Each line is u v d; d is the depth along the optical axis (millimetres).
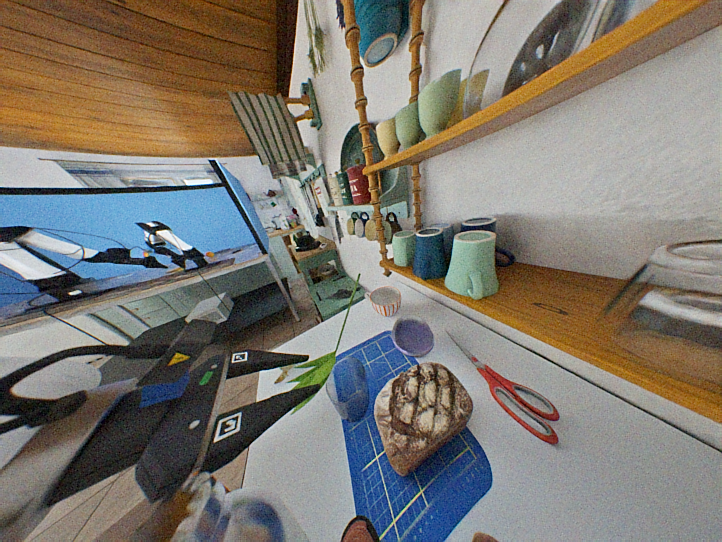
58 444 160
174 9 885
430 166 447
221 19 919
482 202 376
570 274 305
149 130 1694
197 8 883
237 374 262
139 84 1224
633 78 238
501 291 296
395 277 822
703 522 267
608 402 341
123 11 899
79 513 1090
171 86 1237
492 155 338
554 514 264
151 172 2364
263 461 351
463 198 405
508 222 353
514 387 355
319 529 281
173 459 169
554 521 261
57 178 2102
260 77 1223
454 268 308
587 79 181
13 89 1317
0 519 152
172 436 180
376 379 415
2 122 1636
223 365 252
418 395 289
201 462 177
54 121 1591
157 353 176
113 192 1711
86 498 1128
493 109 182
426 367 320
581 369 370
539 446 303
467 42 329
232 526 165
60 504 1153
